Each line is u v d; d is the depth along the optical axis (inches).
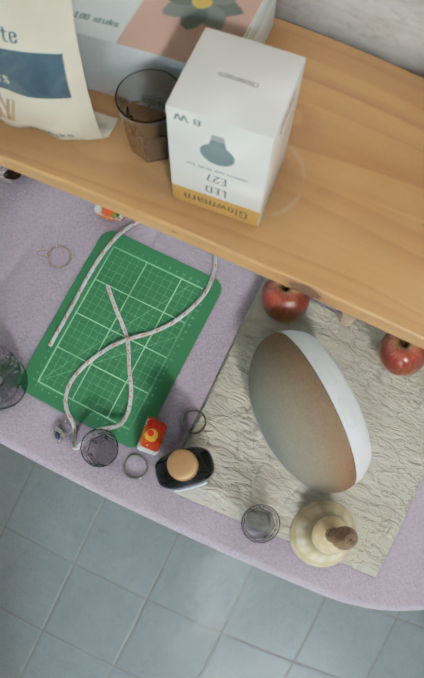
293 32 20.26
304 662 61.90
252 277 35.23
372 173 18.96
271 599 63.60
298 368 28.26
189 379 33.89
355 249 18.36
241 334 34.42
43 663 61.62
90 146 19.12
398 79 19.85
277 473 32.65
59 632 62.53
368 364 34.02
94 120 18.25
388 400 33.56
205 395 33.69
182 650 62.25
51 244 35.65
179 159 16.37
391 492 32.40
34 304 34.82
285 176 18.90
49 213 36.11
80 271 35.18
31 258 35.45
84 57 17.98
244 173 15.86
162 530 65.31
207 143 15.15
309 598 63.61
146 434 31.26
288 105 14.43
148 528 65.35
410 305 17.97
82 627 62.72
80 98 17.02
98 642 62.35
